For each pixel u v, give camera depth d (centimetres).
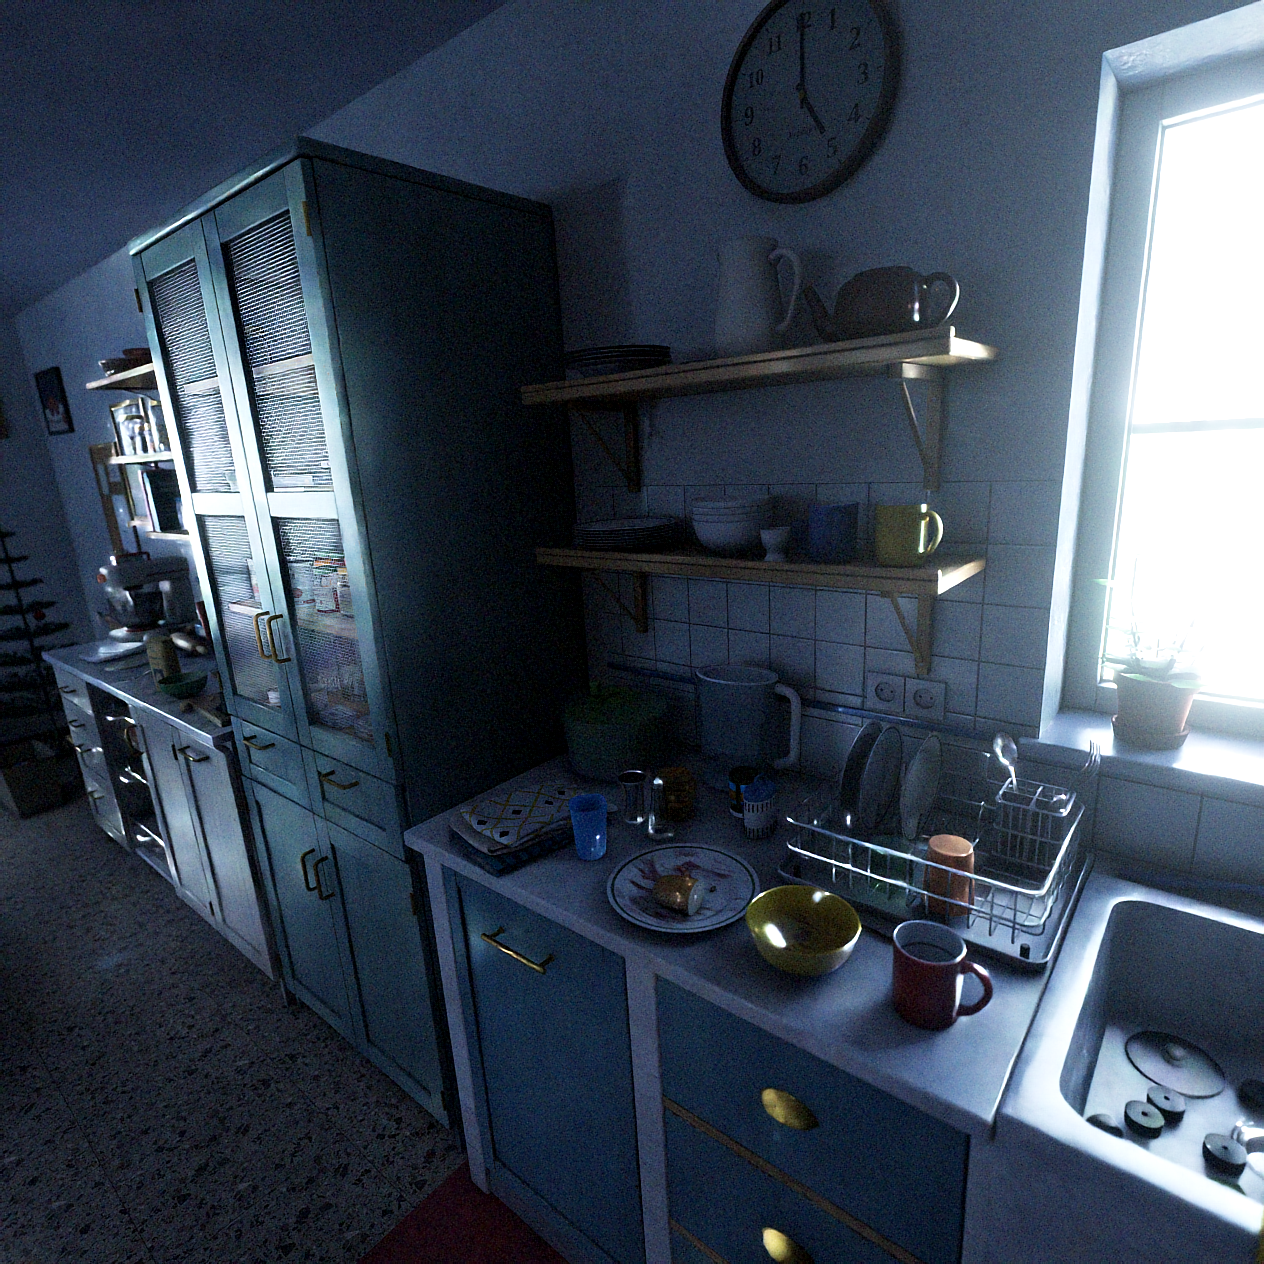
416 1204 162.1
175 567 319.8
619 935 107.1
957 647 126.4
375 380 132.6
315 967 202.4
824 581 113.7
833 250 124.4
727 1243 112.5
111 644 310.7
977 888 112.3
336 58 172.1
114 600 304.6
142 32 157.3
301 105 193.6
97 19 151.9
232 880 224.5
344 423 129.3
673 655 167.4
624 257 151.1
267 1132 181.8
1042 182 104.0
